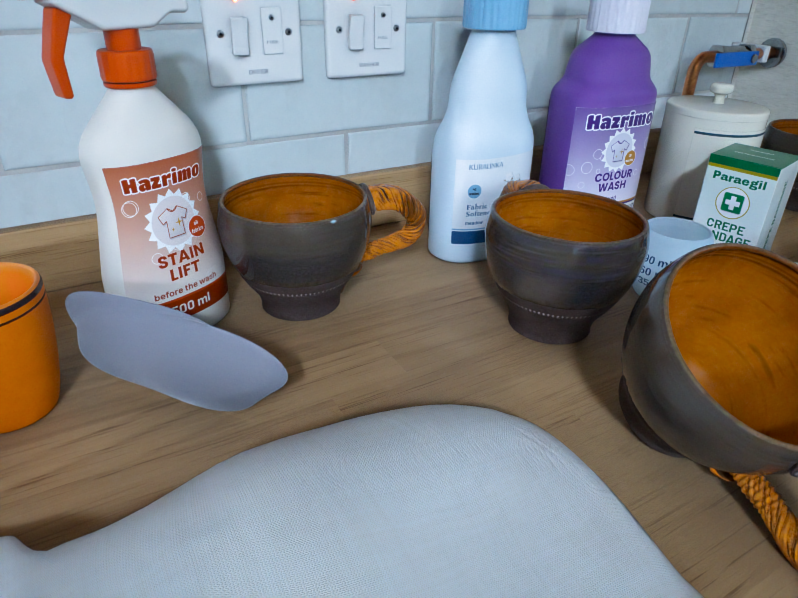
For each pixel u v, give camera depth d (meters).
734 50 0.765
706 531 0.300
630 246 0.391
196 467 0.333
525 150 0.545
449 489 0.250
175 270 0.417
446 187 0.537
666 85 0.808
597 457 0.346
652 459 0.345
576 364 0.428
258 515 0.219
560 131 0.579
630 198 0.630
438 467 0.258
